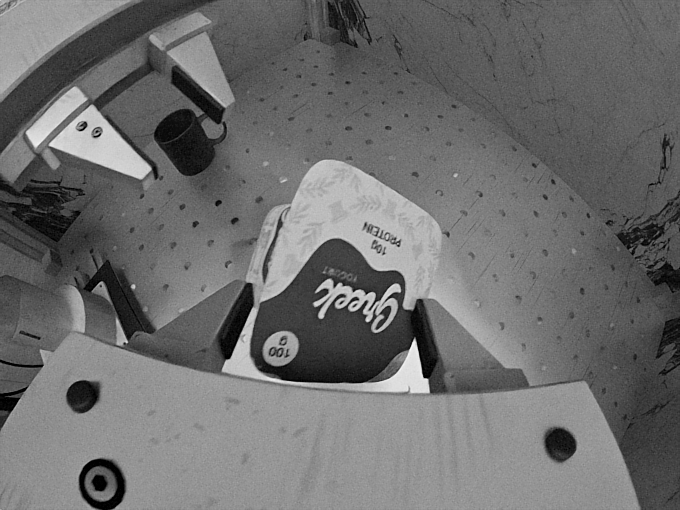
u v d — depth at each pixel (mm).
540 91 366
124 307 359
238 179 469
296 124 508
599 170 367
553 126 394
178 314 391
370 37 547
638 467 190
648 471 163
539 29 281
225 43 482
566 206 434
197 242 431
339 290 82
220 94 81
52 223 414
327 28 590
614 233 411
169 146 396
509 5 284
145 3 56
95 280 375
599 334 350
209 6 80
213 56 80
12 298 172
